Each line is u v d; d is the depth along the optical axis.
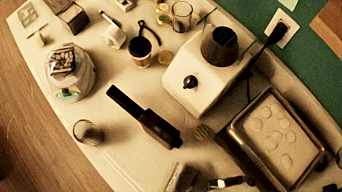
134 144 0.642
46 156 1.479
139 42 0.622
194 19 0.779
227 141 0.604
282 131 0.568
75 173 1.458
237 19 0.668
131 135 0.649
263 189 0.567
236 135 0.560
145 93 0.689
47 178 1.429
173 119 0.668
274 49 0.627
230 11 0.666
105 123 0.656
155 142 0.646
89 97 0.678
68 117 0.656
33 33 0.739
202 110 0.598
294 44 0.546
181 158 0.635
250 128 0.568
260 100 0.592
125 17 0.772
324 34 0.242
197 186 0.612
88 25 0.759
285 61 0.621
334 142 0.609
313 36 0.472
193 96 0.598
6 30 1.813
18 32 0.749
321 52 0.482
